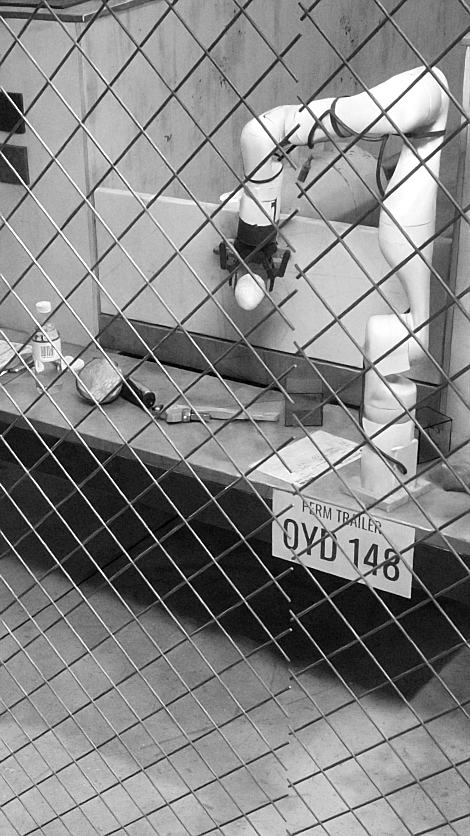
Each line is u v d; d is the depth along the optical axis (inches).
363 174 134.87
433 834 107.23
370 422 103.29
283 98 147.93
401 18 161.06
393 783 112.58
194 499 115.64
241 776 115.00
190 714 122.63
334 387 120.89
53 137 129.01
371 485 105.61
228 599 137.62
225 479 112.49
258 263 109.02
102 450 120.25
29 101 129.00
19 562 147.28
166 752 118.51
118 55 126.43
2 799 115.30
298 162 132.17
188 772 116.04
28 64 127.20
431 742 116.45
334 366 119.96
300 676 125.86
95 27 123.10
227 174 144.32
